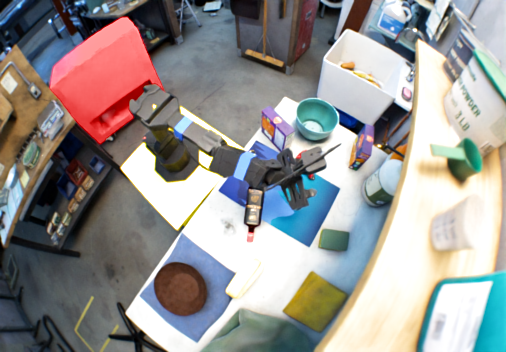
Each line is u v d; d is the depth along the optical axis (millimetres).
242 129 1899
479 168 168
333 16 2941
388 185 545
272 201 704
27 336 710
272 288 589
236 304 567
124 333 1131
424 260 163
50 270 1278
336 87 1194
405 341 125
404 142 885
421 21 1211
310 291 574
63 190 1317
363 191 693
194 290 582
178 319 537
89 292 1254
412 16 1206
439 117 243
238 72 2225
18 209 673
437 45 740
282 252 637
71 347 929
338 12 3046
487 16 223
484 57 152
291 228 666
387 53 1216
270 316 521
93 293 1255
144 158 882
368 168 751
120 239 1486
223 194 718
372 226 658
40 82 796
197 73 2242
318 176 738
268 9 1590
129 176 847
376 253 180
